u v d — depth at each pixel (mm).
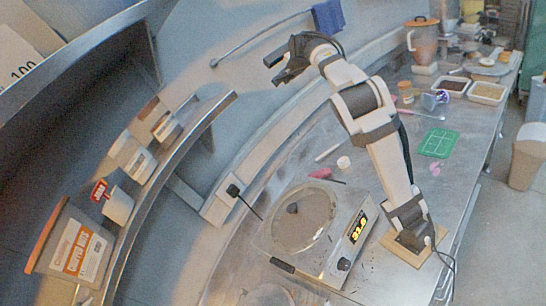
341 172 816
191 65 238
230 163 513
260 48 411
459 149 837
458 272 1591
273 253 537
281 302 578
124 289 234
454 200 740
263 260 681
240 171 546
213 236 547
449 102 981
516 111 2337
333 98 295
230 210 556
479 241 1679
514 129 2191
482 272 1585
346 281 643
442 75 1115
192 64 239
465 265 1609
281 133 643
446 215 718
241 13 262
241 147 541
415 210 541
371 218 673
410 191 491
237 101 451
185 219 427
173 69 194
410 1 900
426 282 635
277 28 413
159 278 361
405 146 449
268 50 443
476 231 1712
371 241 691
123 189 192
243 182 572
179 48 172
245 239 672
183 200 403
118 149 113
